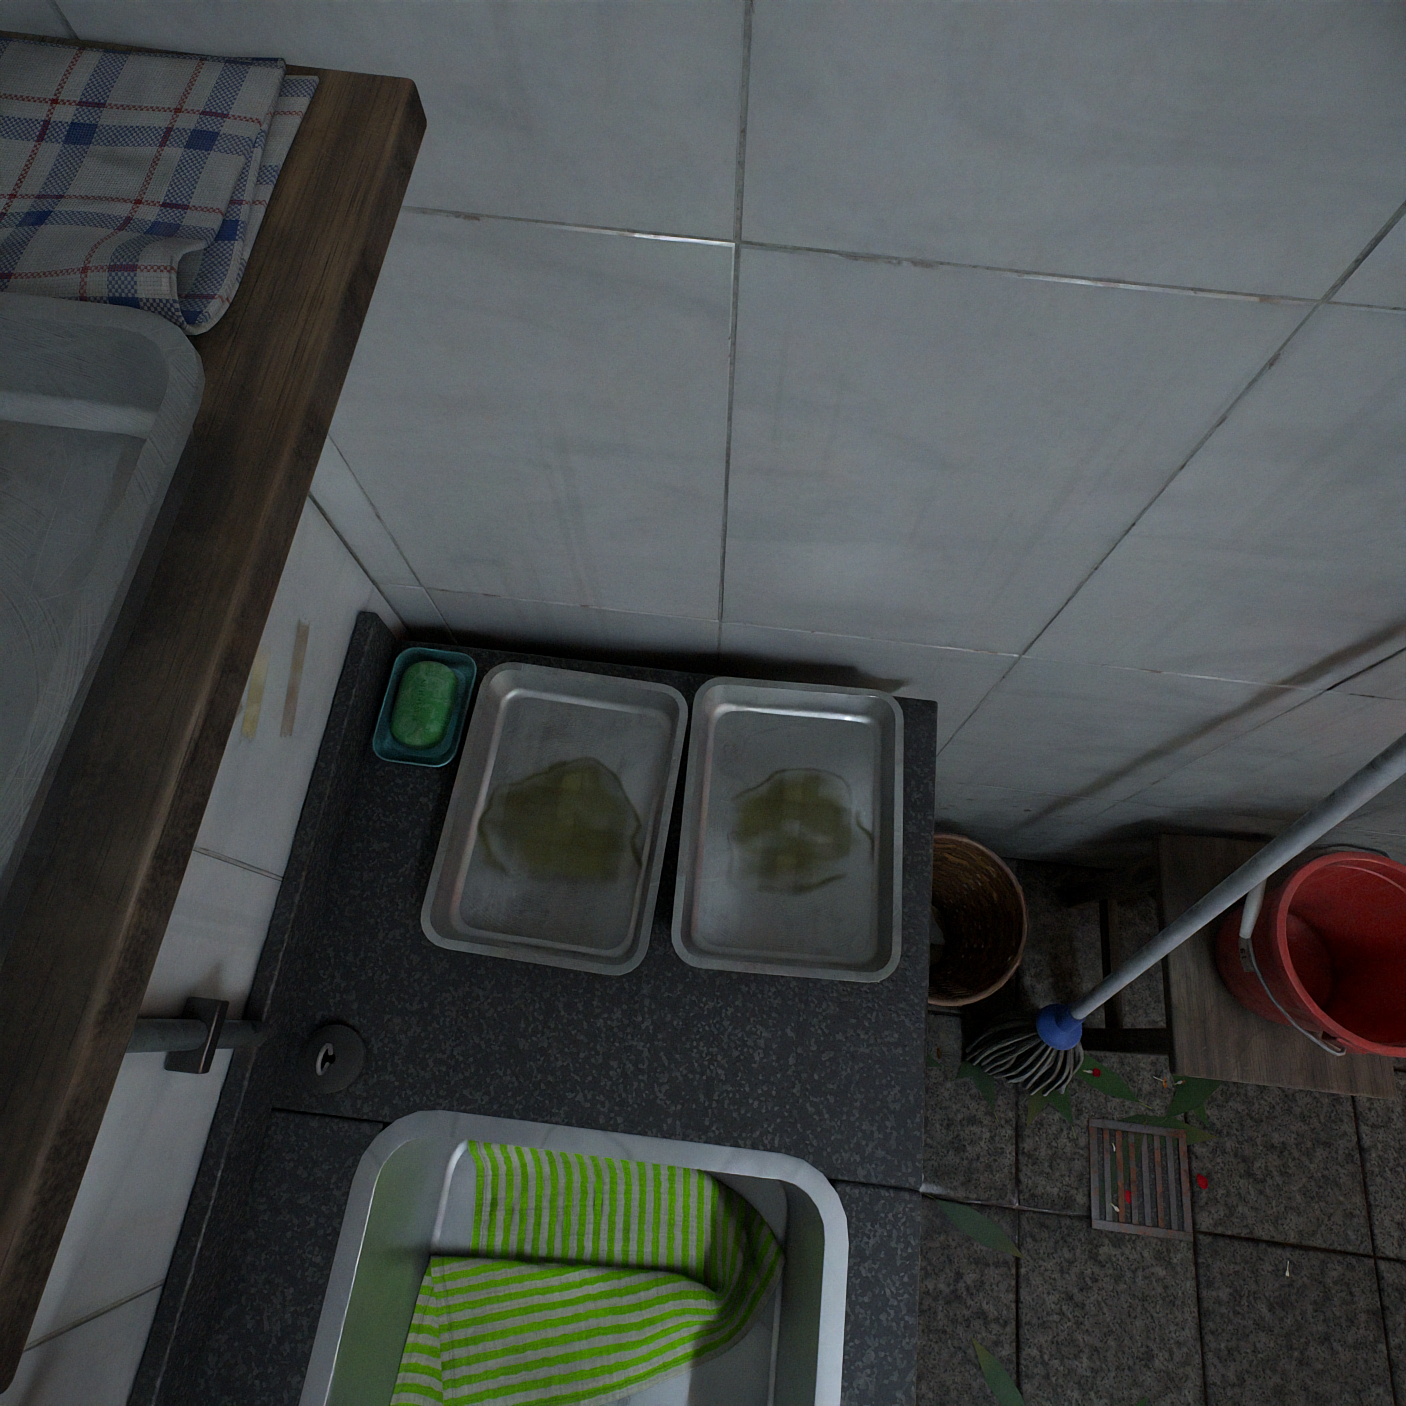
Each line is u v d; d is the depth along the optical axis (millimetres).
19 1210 214
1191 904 1287
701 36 362
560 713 882
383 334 548
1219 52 346
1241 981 1190
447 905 808
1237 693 892
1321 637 766
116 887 239
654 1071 771
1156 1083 1574
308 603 758
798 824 848
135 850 243
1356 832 1290
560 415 603
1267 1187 1521
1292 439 542
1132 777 1177
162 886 249
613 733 876
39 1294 222
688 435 608
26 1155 217
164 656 263
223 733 270
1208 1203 1511
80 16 387
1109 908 1525
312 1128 751
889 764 847
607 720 880
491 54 379
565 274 487
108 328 262
